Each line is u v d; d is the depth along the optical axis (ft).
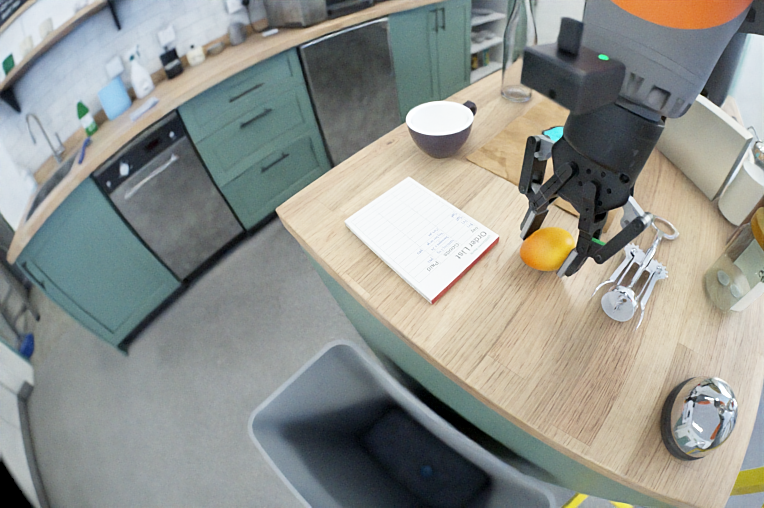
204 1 3.626
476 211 1.230
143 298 3.289
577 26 0.420
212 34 4.109
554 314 0.904
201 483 2.003
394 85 5.839
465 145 1.546
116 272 2.785
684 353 0.734
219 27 4.147
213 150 3.657
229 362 3.363
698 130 1.183
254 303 4.069
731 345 0.701
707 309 0.823
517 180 1.331
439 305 0.954
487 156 1.466
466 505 2.216
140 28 2.891
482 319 0.912
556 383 0.749
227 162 3.928
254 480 2.247
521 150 1.487
